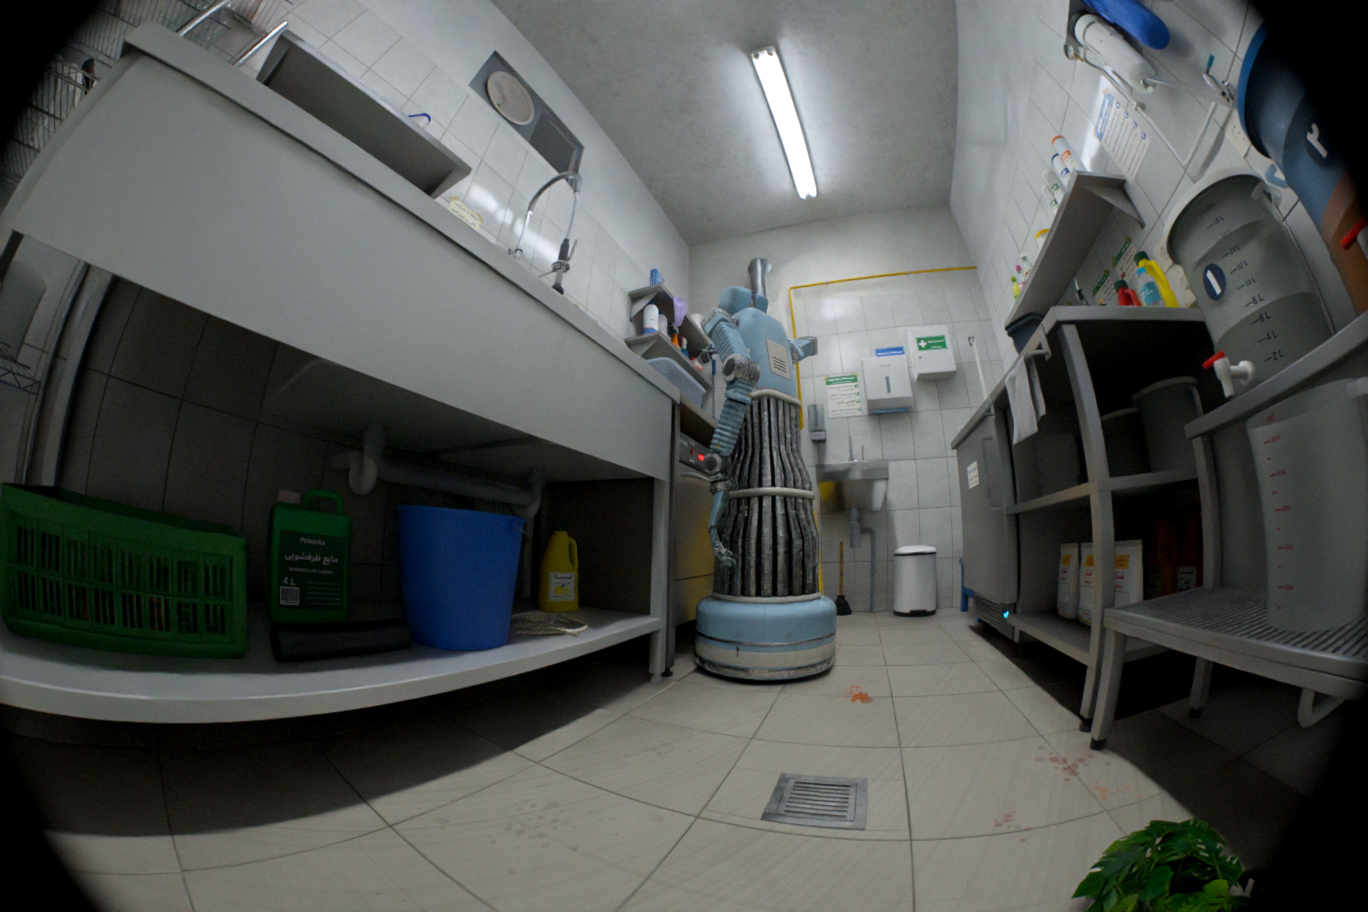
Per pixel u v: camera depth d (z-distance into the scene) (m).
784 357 1.451
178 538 0.256
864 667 1.135
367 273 0.411
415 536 0.630
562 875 0.301
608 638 0.880
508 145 1.382
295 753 0.370
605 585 1.338
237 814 0.178
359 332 0.409
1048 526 0.939
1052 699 0.581
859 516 2.328
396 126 0.760
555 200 1.691
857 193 2.490
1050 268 1.066
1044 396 0.939
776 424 1.319
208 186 0.189
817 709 0.842
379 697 0.390
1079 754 0.347
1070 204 0.750
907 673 1.014
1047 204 1.082
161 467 0.412
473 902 0.225
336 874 0.184
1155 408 0.698
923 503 2.171
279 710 0.265
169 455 0.432
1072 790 0.274
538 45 1.439
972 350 2.181
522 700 0.862
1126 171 0.527
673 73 1.687
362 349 0.414
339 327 0.383
